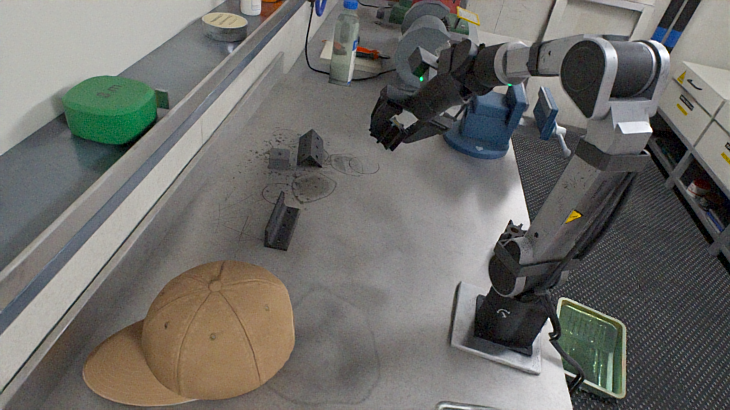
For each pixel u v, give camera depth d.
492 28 3.312
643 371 1.880
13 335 0.491
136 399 0.552
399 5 2.033
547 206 0.571
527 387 0.661
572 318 2.012
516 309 0.659
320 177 0.974
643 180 3.120
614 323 1.997
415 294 0.763
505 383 0.660
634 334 2.028
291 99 1.223
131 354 0.579
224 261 0.613
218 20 0.669
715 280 2.411
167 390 0.561
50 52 0.432
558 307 1.998
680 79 3.186
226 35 0.660
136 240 0.678
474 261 0.849
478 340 0.699
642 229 2.667
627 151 0.489
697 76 3.013
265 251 0.784
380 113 0.822
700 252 2.583
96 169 0.403
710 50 3.206
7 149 0.406
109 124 0.417
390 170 1.037
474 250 0.872
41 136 0.426
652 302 2.205
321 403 0.594
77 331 0.577
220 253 0.764
